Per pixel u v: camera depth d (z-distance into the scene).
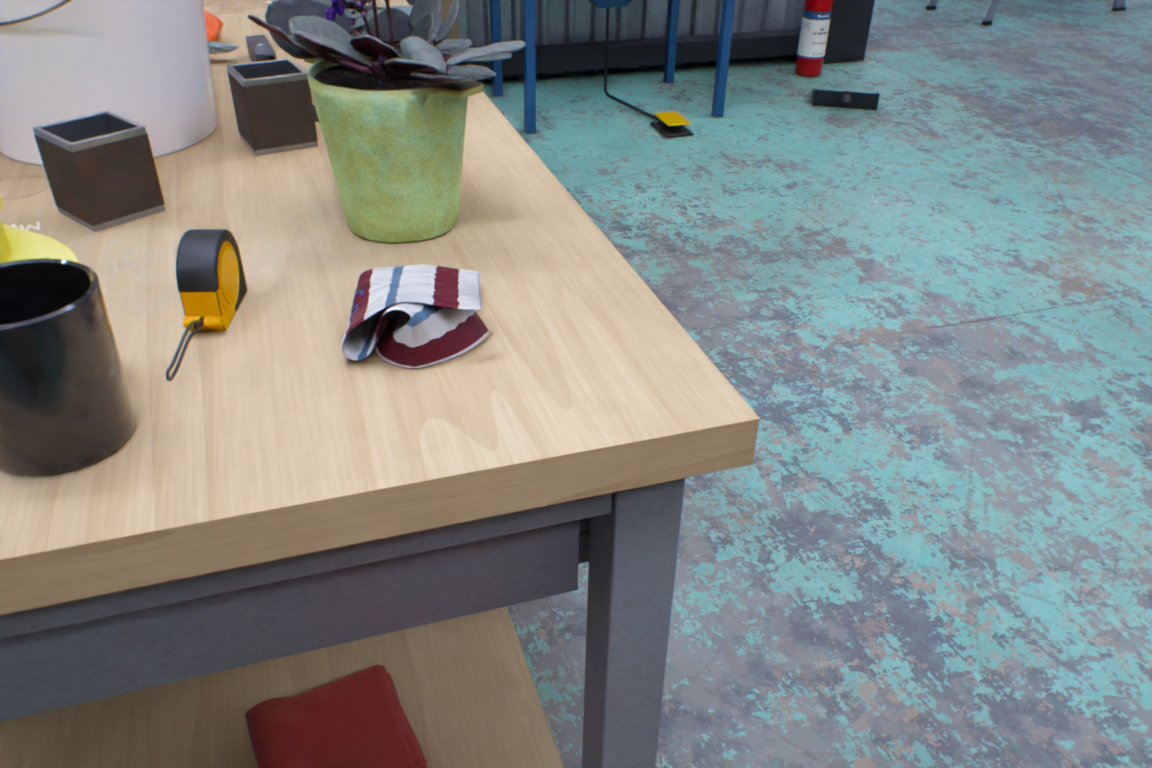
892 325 2.517
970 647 1.589
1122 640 1.608
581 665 1.543
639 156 3.596
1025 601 1.680
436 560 0.670
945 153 3.677
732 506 1.884
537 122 3.924
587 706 0.789
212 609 0.630
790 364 2.342
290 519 0.504
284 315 0.672
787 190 3.325
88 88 0.868
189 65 0.930
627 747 0.770
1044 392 2.253
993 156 3.656
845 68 4.723
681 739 1.428
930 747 1.424
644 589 0.671
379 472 0.524
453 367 0.617
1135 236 3.033
